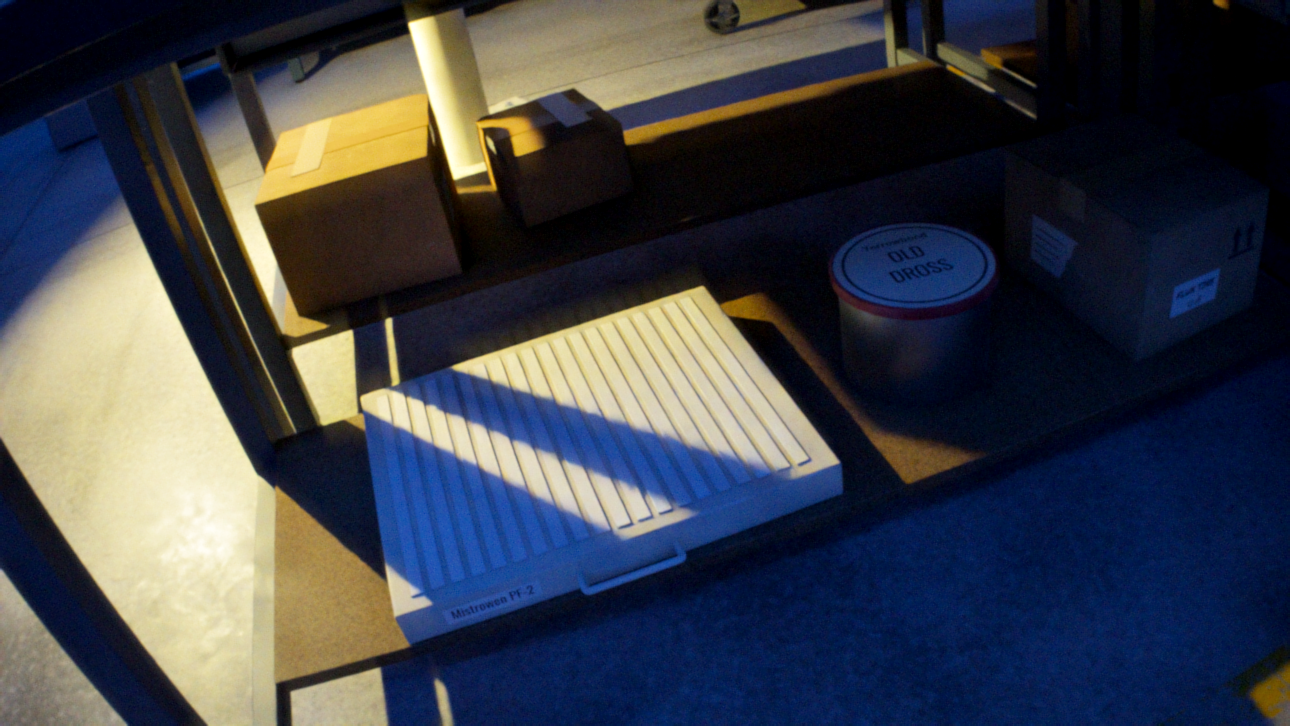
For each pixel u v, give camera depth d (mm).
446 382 1219
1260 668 903
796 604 1140
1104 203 1047
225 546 1396
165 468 1586
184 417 1705
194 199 1301
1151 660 961
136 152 979
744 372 1130
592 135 1585
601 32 3139
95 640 595
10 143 4014
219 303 1243
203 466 1571
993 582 1105
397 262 1508
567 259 1534
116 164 978
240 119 3184
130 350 1963
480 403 1174
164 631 1266
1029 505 1190
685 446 1047
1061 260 1168
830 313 1277
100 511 1518
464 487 1055
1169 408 1274
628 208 1620
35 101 408
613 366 1184
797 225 1864
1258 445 1174
